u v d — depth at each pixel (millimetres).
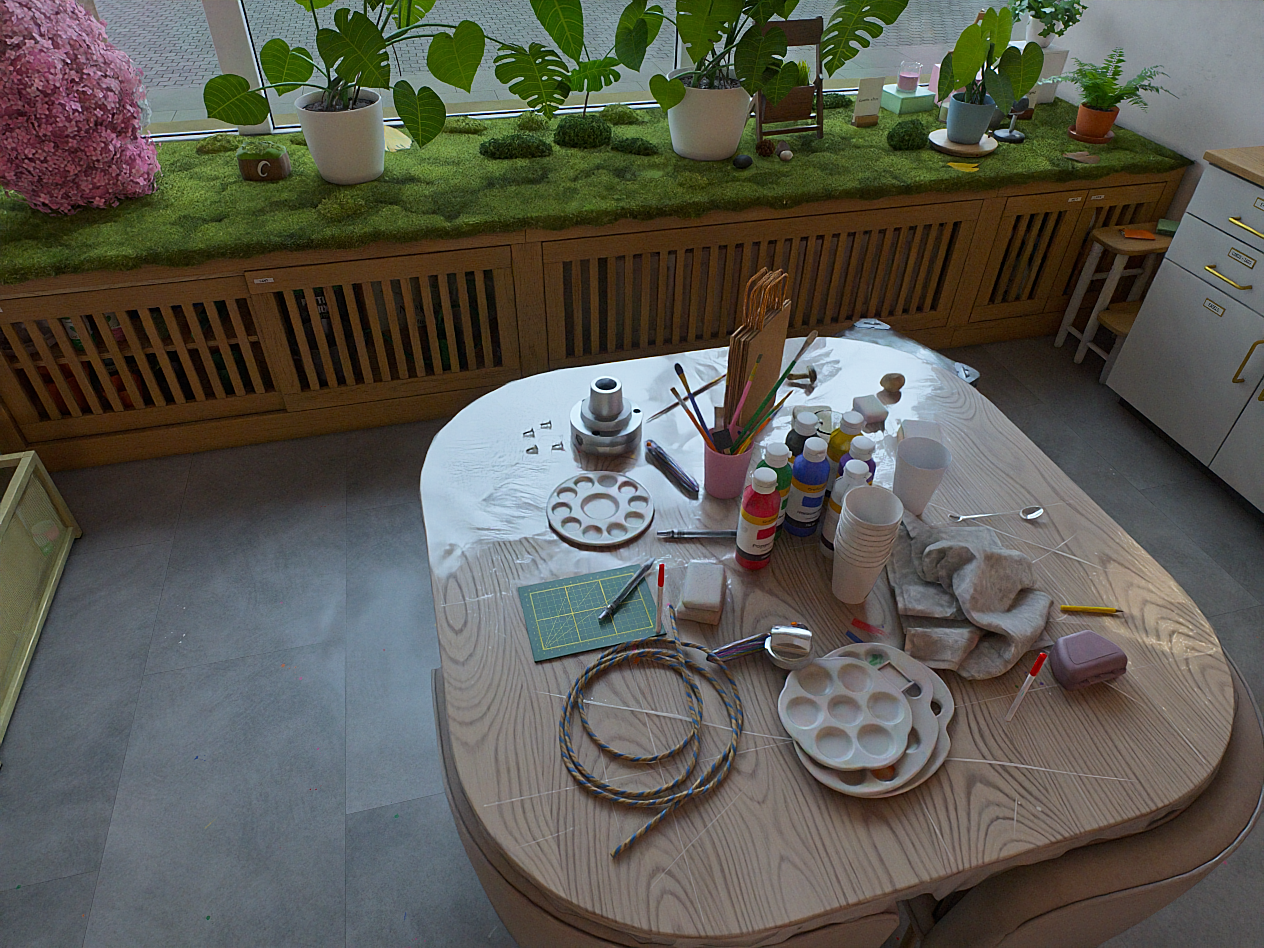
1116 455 2608
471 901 1551
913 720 987
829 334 2894
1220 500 2450
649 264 2542
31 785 1714
